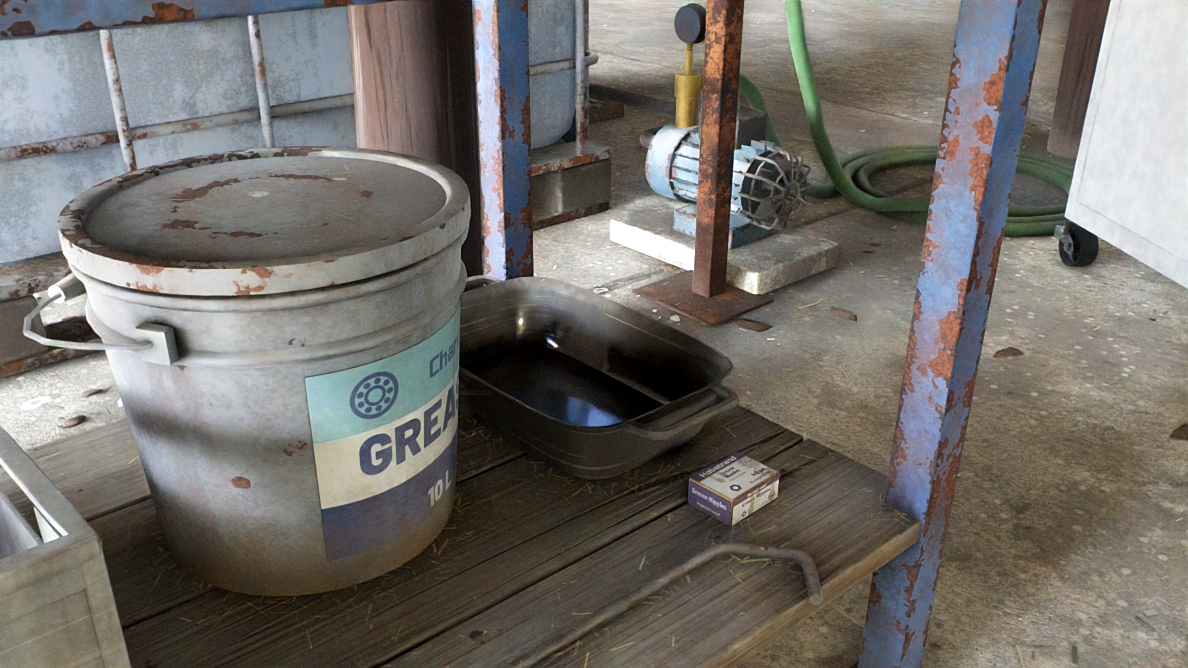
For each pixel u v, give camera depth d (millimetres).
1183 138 1573
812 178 2353
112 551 790
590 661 689
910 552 851
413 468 744
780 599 747
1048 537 1151
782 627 737
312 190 752
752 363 1525
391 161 816
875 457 1297
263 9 342
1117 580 1085
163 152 1522
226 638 706
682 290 1750
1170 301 1743
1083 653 987
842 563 784
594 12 4505
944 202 735
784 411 1399
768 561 786
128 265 614
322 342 650
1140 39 1653
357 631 713
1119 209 1730
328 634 710
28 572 505
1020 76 690
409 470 741
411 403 717
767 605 741
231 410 661
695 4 1804
